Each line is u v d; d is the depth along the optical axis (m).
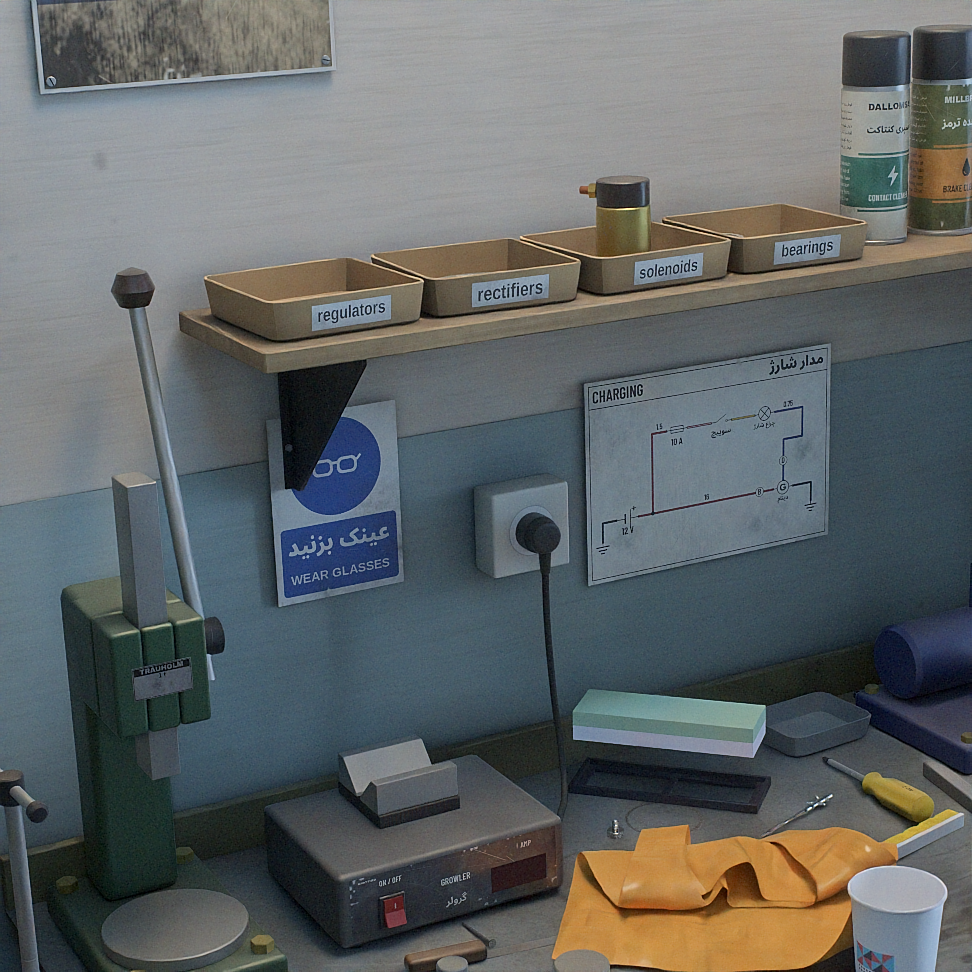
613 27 1.952
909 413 2.237
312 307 1.670
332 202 1.859
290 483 1.896
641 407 2.062
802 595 2.227
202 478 1.860
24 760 1.844
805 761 2.102
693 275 1.843
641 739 2.011
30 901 1.409
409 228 1.901
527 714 2.092
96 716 1.744
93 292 1.773
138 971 1.665
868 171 1.977
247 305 1.694
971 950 1.728
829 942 1.744
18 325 1.749
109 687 1.645
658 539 2.111
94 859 1.800
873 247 1.988
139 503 1.617
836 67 2.085
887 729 2.155
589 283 1.816
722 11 2.005
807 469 2.182
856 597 2.264
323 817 1.844
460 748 2.043
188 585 1.729
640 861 1.834
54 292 1.757
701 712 2.012
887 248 1.980
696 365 2.082
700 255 1.839
